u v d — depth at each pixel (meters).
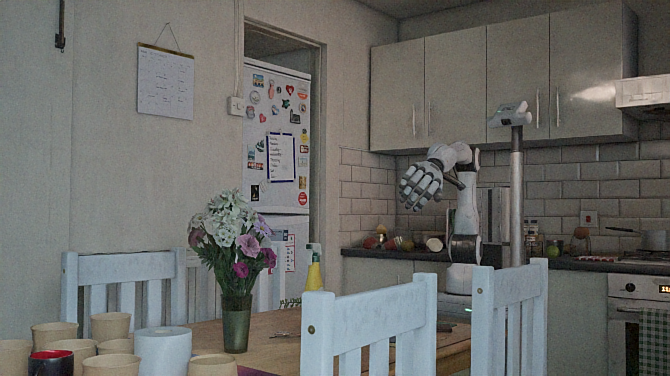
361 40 3.871
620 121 2.995
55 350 1.282
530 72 3.279
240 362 1.534
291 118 3.461
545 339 1.725
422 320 1.228
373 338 1.067
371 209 3.937
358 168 3.833
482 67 3.450
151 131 2.653
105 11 2.492
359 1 3.846
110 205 2.496
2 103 2.152
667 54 3.182
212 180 2.916
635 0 3.285
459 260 2.426
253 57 3.935
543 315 1.715
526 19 3.302
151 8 2.661
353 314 1.013
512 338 1.565
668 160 3.159
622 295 2.701
